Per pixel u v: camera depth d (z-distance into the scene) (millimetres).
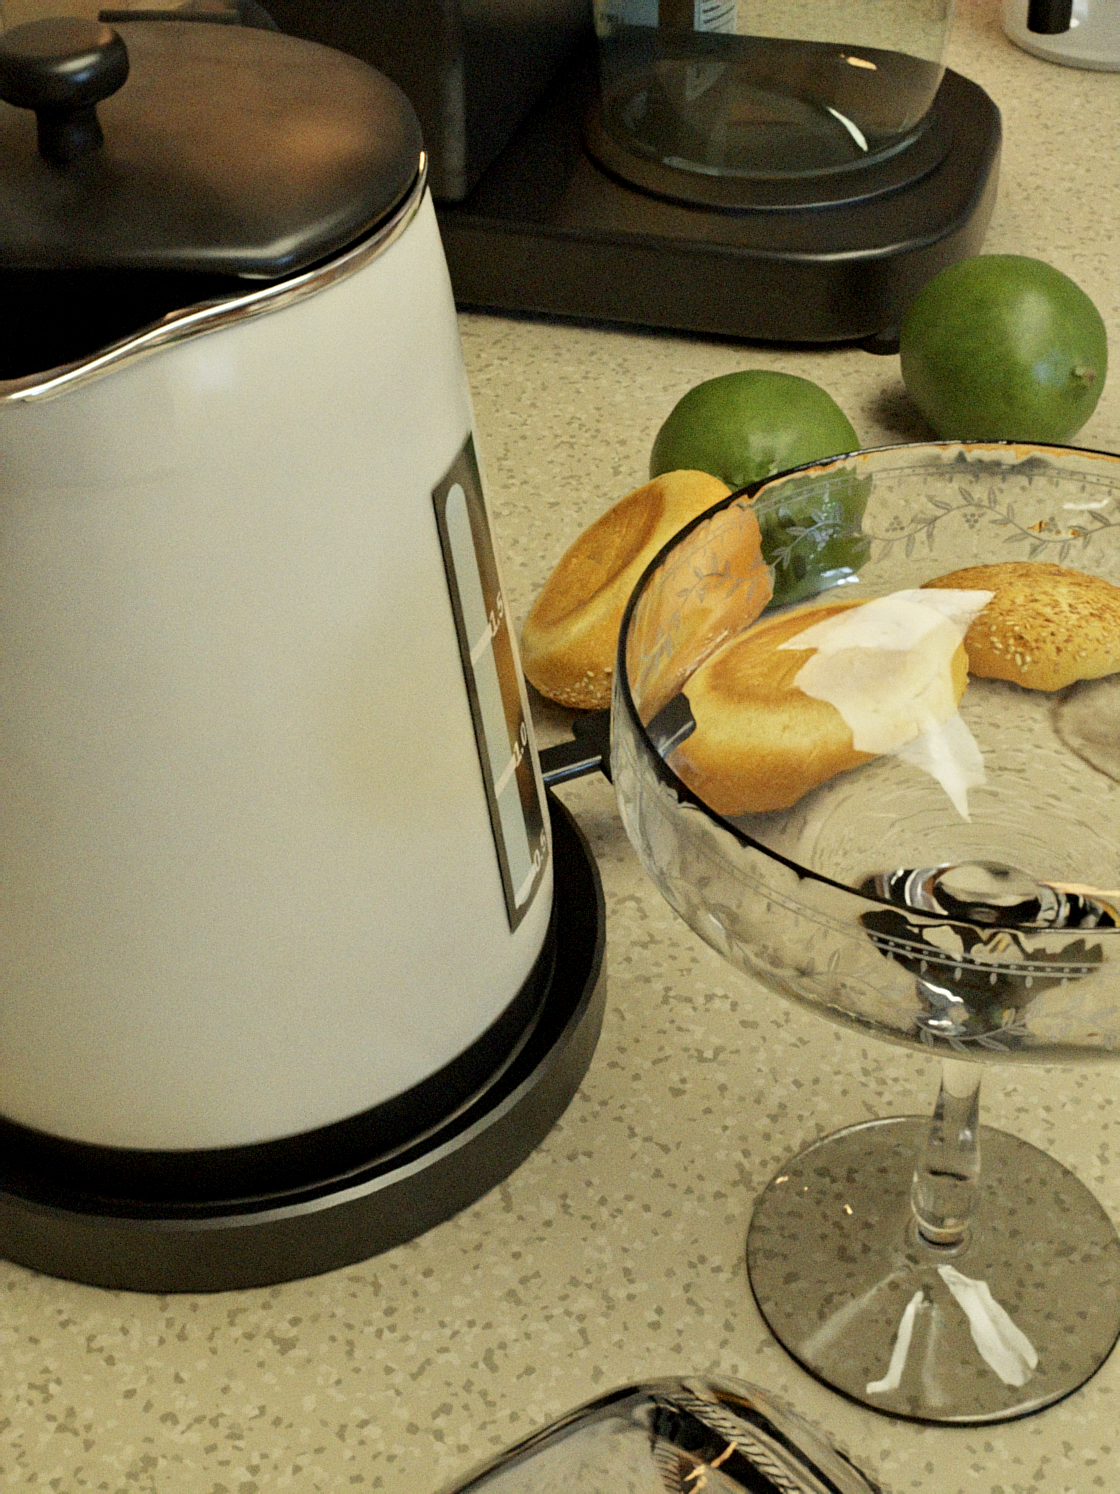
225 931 420
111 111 389
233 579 382
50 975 426
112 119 386
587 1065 505
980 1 1013
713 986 529
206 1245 452
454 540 417
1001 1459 428
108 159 375
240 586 383
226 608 384
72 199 368
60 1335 456
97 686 385
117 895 412
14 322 475
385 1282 464
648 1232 473
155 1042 433
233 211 364
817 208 760
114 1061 436
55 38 368
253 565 382
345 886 426
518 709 462
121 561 372
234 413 367
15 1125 457
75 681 385
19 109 391
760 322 755
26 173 373
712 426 621
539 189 780
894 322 758
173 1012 429
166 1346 453
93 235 362
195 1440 436
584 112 830
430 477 406
